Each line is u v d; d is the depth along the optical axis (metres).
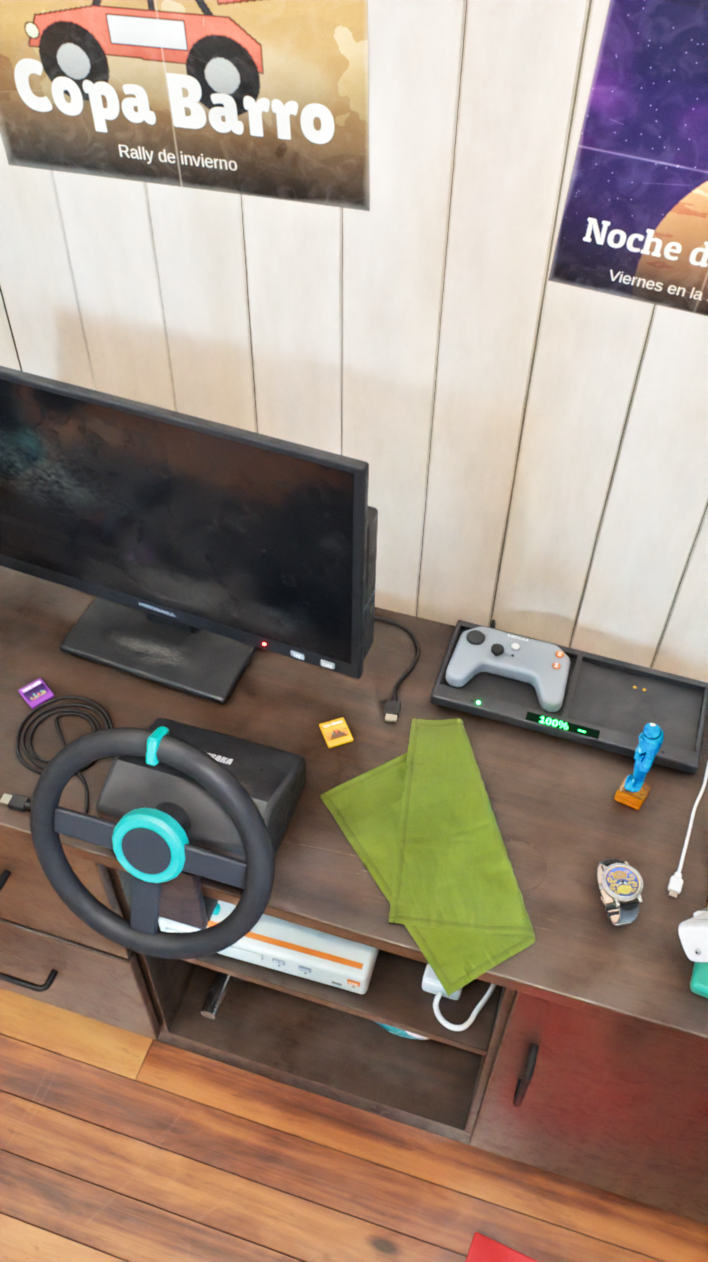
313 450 1.073
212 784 1.003
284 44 0.996
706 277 1.033
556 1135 1.441
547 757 1.299
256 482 1.126
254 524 1.174
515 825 1.236
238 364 1.291
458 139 1.012
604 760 1.297
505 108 0.978
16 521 1.339
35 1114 1.701
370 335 1.202
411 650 1.410
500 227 1.063
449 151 1.023
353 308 1.183
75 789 1.263
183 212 1.162
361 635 1.245
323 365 1.254
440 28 0.945
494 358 1.175
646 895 1.179
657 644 1.415
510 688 1.354
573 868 1.200
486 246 1.082
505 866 1.191
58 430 1.186
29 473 1.260
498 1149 1.556
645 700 1.344
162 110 1.081
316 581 1.203
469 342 1.170
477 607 1.470
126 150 1.126
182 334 1.284
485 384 1.203
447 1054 1.675
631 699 1.344
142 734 1.014
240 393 1.323
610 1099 1.294
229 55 1.019
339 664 1.297
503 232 1.066
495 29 0.932
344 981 1.384
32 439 1.214
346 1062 1.665
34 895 1.391
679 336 1.088
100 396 1.128
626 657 1.450
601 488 1.258
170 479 1.174
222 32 1.005
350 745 1.308
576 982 1.112
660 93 0.927
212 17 0.998
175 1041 1.752
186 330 1.278
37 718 1.331
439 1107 1.622
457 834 1.224
